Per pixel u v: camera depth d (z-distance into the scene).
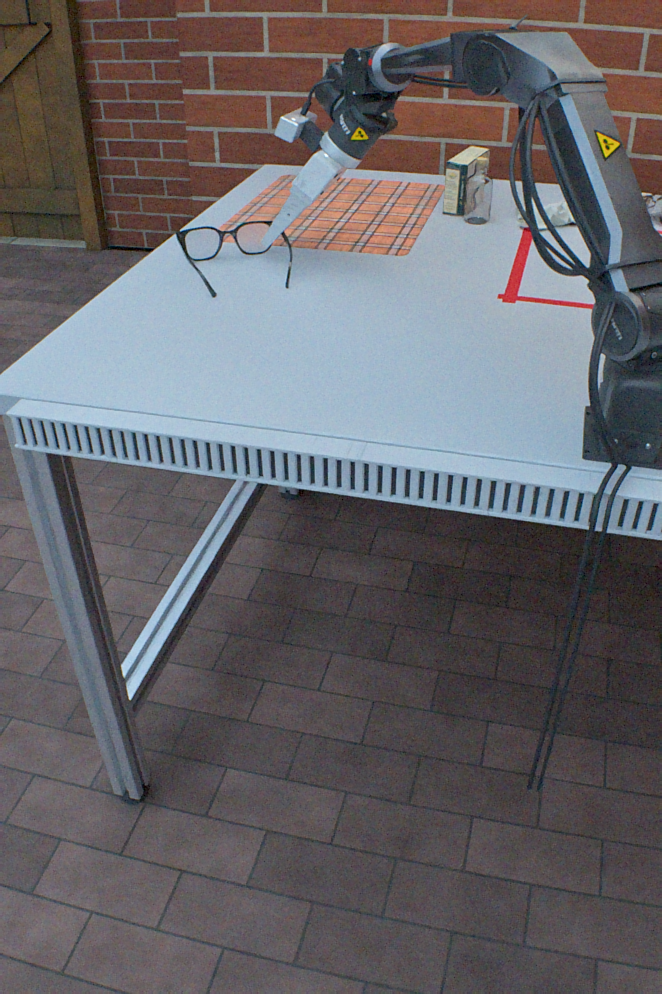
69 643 1.114
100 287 3.081
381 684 1.547
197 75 1.607
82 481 2.071
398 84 0.957
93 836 1.287
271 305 1.041
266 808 1.334
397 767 1.398
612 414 0.731
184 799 1.346
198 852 1.268
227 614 1.695
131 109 3.083
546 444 0.783
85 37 2.952
